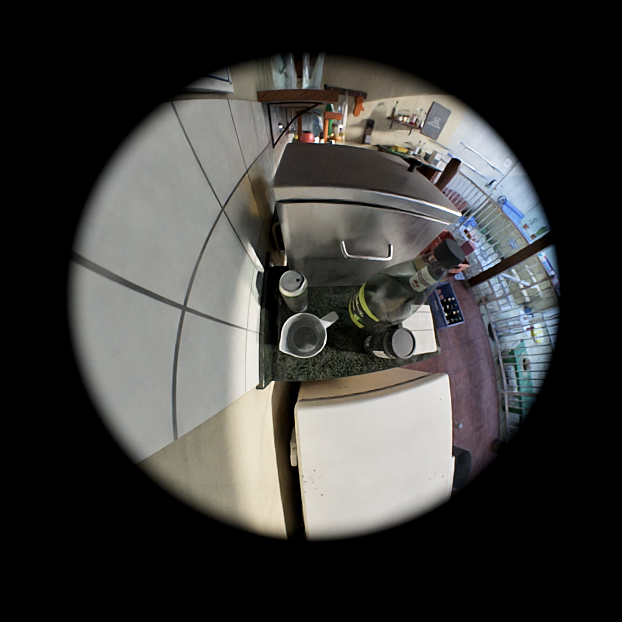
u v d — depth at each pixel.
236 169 0.167
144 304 0.059
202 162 0.094
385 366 0.354
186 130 0.059
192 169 0.084
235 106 0.107
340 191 0.147
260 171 0.281
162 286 0.075
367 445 0.271
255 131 0.201
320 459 0.254
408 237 0.224
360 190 0.145
